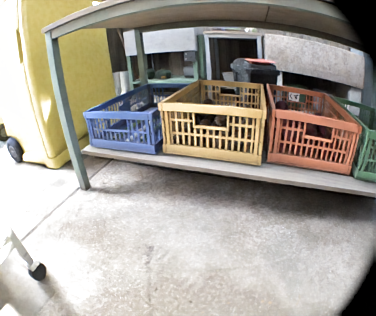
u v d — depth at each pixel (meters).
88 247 0.714
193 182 1.002
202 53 2.006
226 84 1.066
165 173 1.093
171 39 1.985
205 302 0.495
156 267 0.625
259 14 0.682
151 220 0.815
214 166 0.727
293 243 0.604
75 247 0.714
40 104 1.041
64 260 0.660
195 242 0.697
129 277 0.598
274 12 0.581
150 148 0.826
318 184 0.557
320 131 0.800
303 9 0.319
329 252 0.516
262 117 0.603
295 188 0.853
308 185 0.576
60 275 0.601
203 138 0.787
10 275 0.573
